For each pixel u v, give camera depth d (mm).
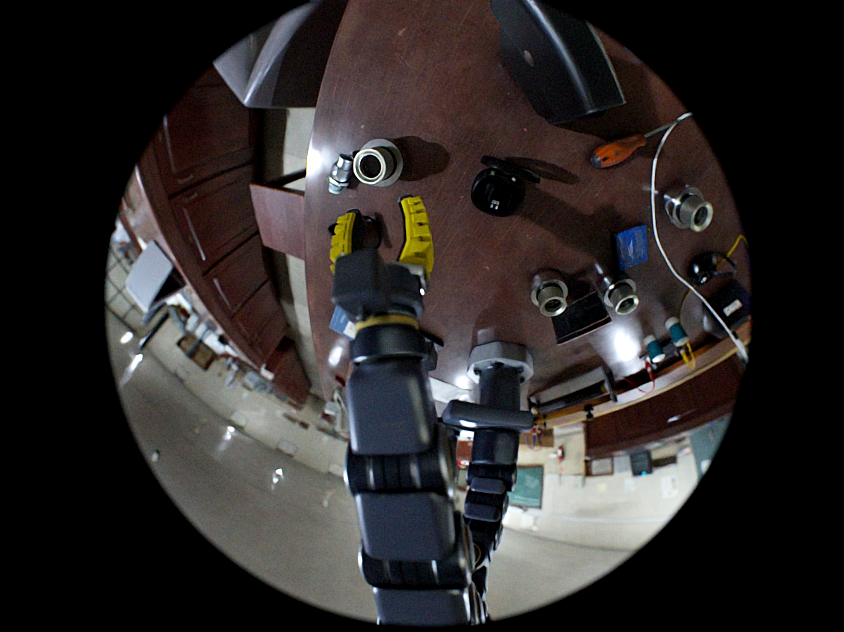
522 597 773
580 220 214
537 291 279
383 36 106
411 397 83
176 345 4862
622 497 1925
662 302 243
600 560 1095
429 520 56
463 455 5103
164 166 348
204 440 2360
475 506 233
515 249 273
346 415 1104
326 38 204
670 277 207
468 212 253
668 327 256
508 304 352
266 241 743
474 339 449
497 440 308
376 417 80
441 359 549
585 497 2619
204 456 1824
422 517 57
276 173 1071
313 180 255
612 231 206
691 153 86
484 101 150
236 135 647
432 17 86
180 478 896
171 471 855
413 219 139
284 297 2244
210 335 1630
